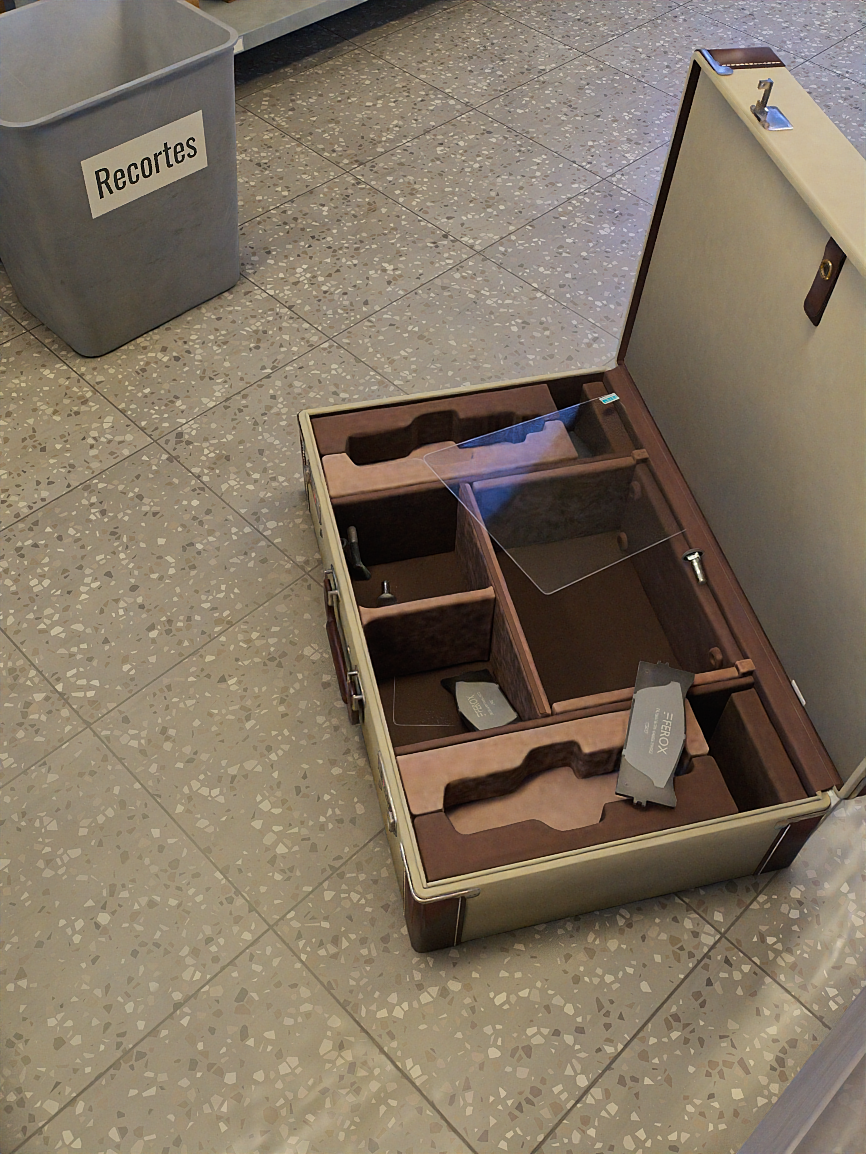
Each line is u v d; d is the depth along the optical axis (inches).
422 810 38.42
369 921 41.13
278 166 72.28
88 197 52.99
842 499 36.55
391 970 40.02
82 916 40.96
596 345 61.93
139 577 50.89
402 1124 36.86
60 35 56.84
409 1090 37.52
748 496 42.65
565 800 41.14
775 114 38.42
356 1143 36.47
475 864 37.26
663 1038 38.80
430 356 60.99
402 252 66.84
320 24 84.54
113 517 53.11
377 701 40.88
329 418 50.23
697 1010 39.42
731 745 42.97
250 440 56.58
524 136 75.35
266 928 40.86
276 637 49.00
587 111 77.60
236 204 60.53
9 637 48.63
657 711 40.37
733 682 42.14
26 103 57.49
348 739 45.90
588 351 61.60
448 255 66.77
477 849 37.55
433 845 37.59
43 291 58.13
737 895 42.13
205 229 59.76
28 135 48.82
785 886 42.40
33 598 49.99
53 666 47.75
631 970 40.25
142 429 56.87
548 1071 38.02
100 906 41.21
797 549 39.73
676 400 47.55
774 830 39.47
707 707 42.90
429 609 44.01
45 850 42.53
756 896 42.12
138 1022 38.67
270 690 47.28
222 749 45.45
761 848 40.59
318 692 47.28
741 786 42.70
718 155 41.17
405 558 51.29
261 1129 36.66
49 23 56.11
